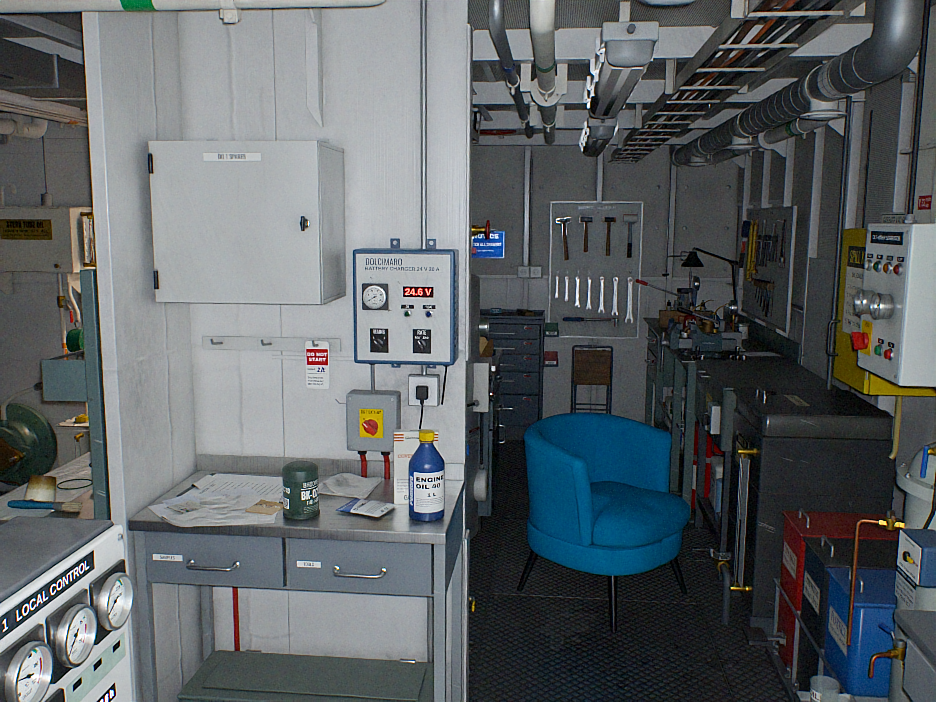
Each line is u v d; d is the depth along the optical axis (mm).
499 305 6842
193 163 2218
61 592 900
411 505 2203
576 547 3517
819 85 2753
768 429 3239
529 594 3822
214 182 2219
